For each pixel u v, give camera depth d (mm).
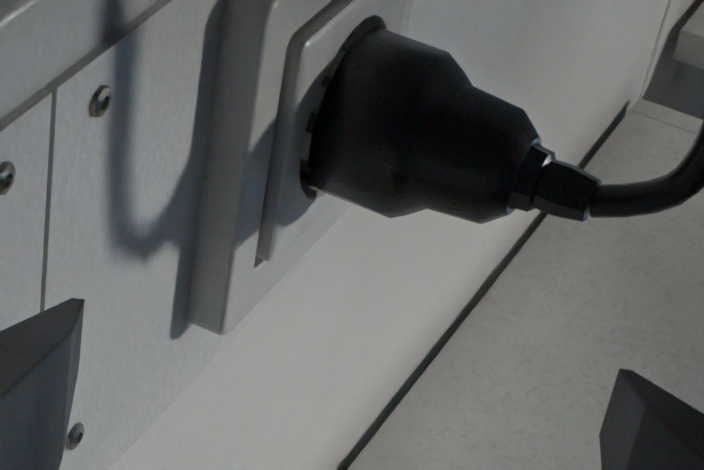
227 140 362
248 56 349
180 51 336
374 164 376
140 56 322
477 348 955
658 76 1223
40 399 196
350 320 796
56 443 211
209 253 381
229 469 727
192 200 371
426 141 373
